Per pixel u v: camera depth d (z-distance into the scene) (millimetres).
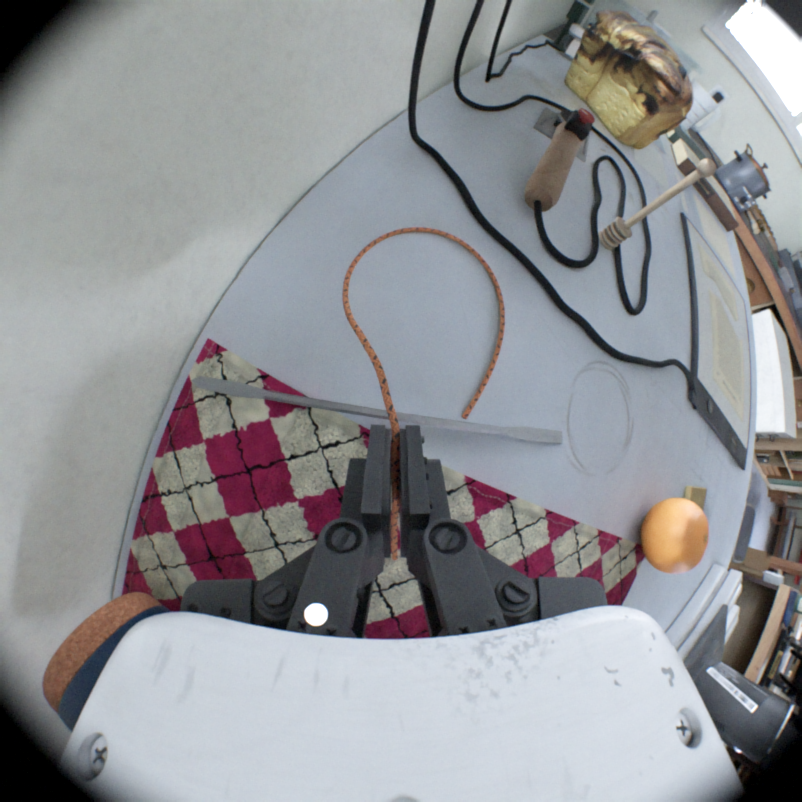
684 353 192
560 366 155
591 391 158
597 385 160
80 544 63
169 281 83
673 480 171
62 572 51
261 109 68
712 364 199
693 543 109
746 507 580
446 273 147
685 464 177
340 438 123
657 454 168
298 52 58
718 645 114
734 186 369
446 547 58
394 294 140
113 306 60
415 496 67
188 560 98
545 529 137
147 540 94
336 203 140
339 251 137
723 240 290
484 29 145
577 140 152
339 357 131
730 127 403
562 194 181
